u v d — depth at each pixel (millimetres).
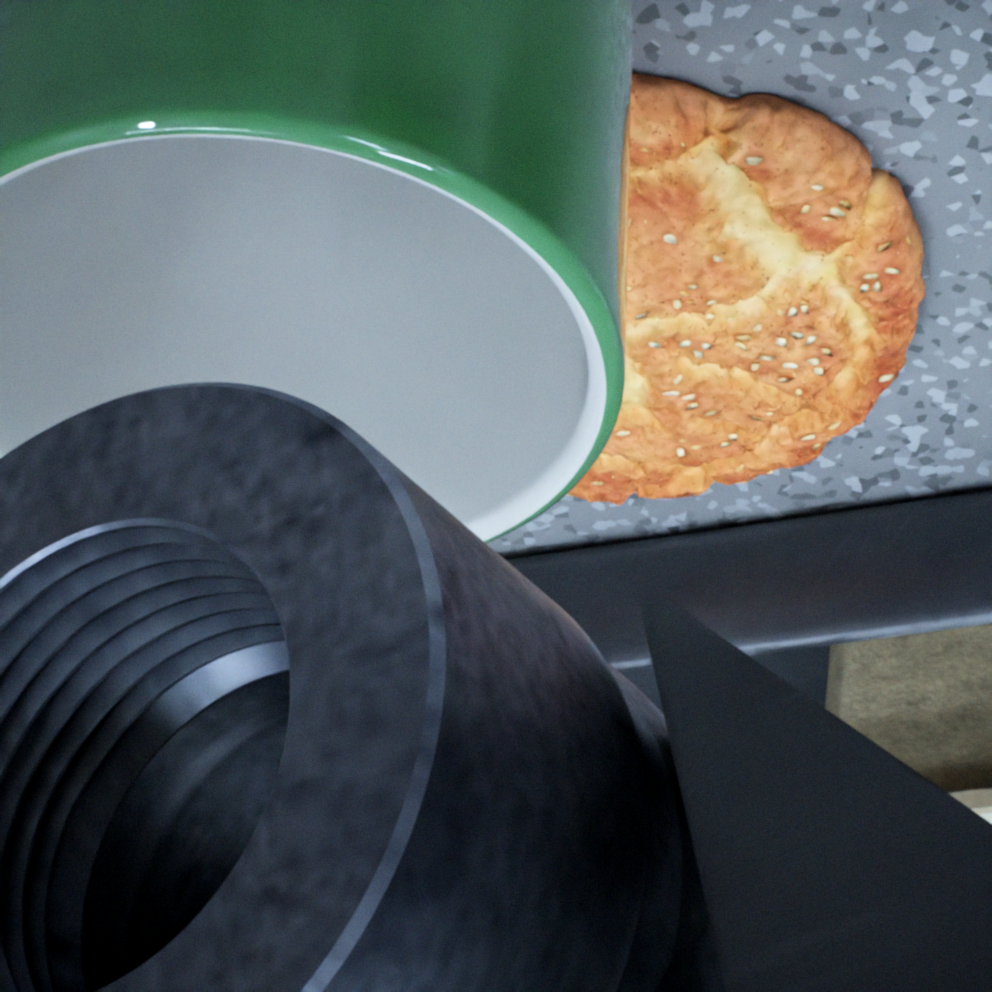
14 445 324
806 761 146
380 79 278
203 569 167
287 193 364
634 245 411
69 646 173
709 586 478
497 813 148
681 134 396
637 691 177
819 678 521
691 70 398
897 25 387
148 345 345
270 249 359
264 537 156
